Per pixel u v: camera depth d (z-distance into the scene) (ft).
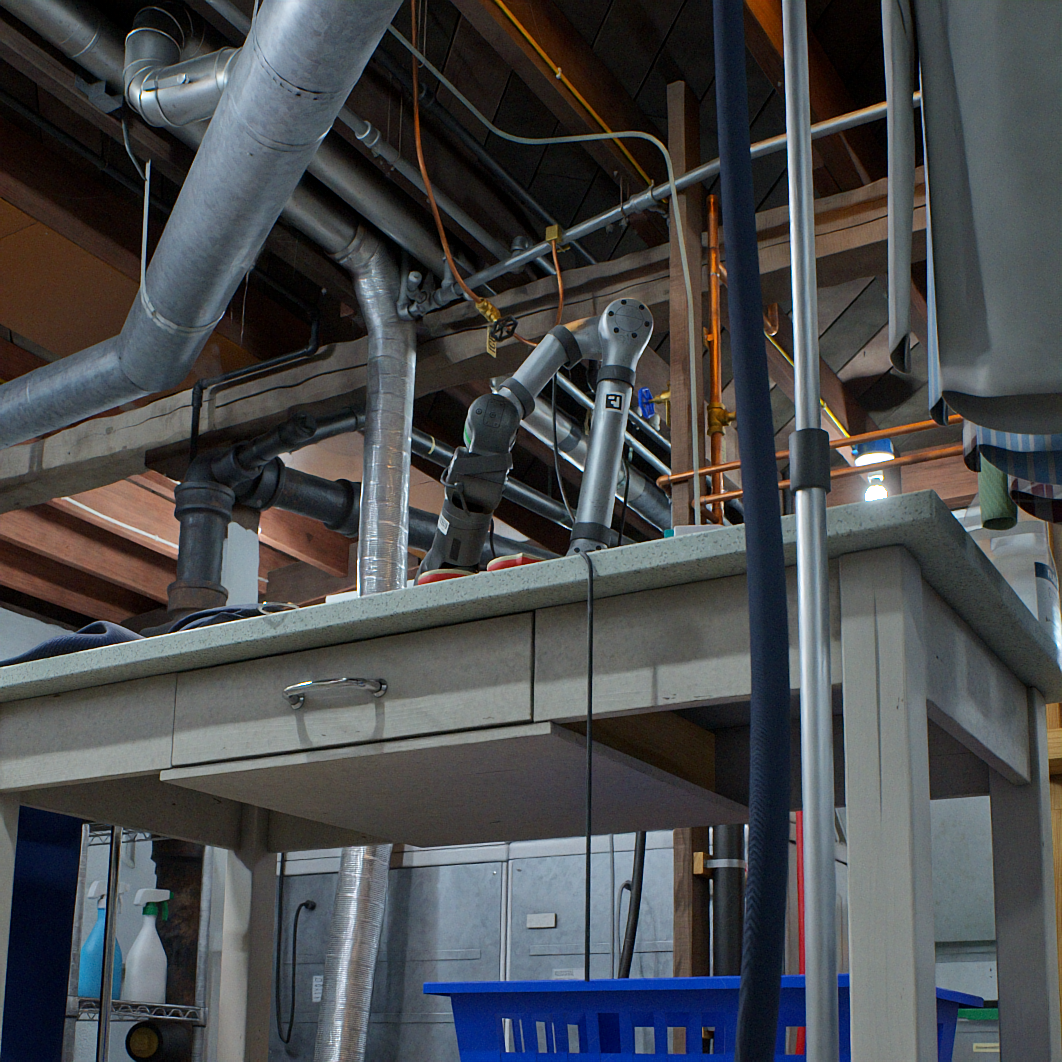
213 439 13.170
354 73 7.259
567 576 4.750
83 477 14.331
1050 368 3.729
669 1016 6.139
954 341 3.956
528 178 11.220
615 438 6.161
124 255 11.536
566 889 10.461
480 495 6.081
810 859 3.810
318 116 7.557
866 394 14.580
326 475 15.350
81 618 21.366
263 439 11.873
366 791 5.934
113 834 7.615
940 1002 5.305
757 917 2.778
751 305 3.384
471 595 4.946
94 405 11.556
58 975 7.412
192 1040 11.612
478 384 13.679
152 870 15.787
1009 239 3.829
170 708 5.863
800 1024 5.822
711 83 10.077
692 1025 4.881
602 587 4.765
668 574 4.626
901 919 4.102
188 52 9.155
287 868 11.891
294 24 6.886
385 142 9.685
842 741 6.244
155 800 7.354
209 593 12.146
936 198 4.047
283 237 11.104
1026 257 3.799
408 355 11.704
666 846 10.094
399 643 5.279
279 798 6.130
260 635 5.439
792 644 4.461
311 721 5.440
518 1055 5.238
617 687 4.768
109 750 6.014
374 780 5.713
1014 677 5.587
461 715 5.076
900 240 4.005
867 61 9.774
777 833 2.788
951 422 8.499
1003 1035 5.582
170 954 11.592
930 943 4.186
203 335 10.253
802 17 4.285
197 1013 10.899
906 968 4.070
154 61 8.786
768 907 2.772
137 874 15.900
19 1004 7.190
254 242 8.937
